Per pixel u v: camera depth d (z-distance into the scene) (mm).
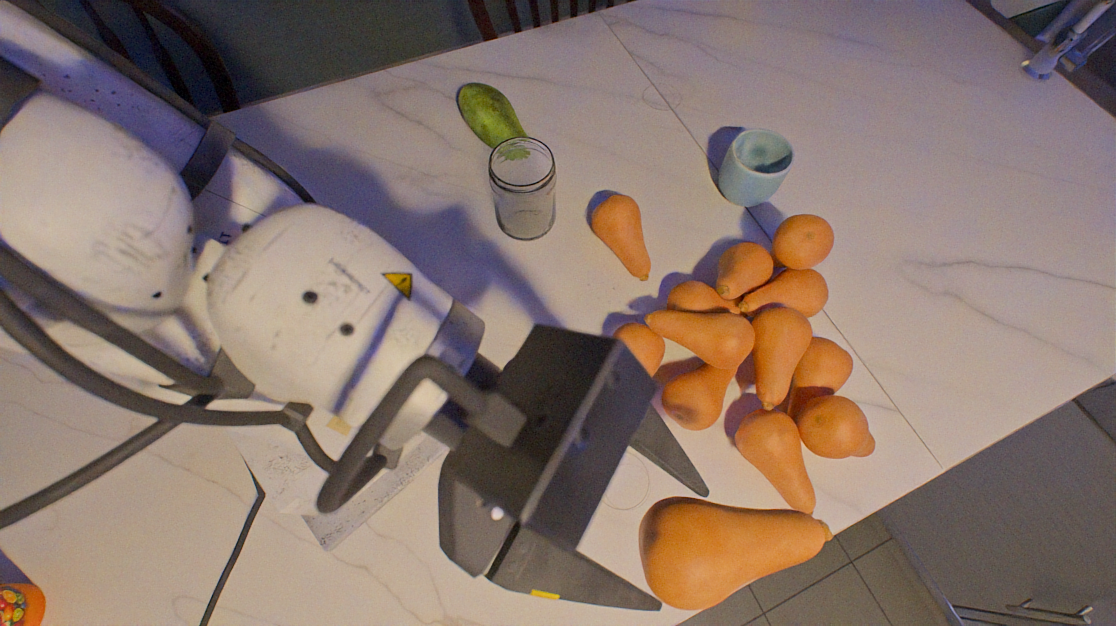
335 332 187
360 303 191
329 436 430
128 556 499
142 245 162
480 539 230
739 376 597
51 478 530
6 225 138
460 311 226
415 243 670
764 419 511
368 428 135
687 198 713
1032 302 651
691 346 539
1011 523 948
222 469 538
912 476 550
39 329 146
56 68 247
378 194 704
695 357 607
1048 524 879
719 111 791
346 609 484
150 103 277
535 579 246
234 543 507
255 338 181
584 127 770
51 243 145
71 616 476
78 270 152
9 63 149
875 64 848
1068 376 606
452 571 500
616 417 160
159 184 166
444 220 687
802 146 762
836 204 714
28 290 141
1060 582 900
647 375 170
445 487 236
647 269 632
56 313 161
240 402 310
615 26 877
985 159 759
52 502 179
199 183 302
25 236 141
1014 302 650
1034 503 889
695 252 673
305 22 1734
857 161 751
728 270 574
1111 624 842
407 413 203
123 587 488
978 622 1126
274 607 483
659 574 281
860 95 814
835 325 631
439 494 245
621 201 623
